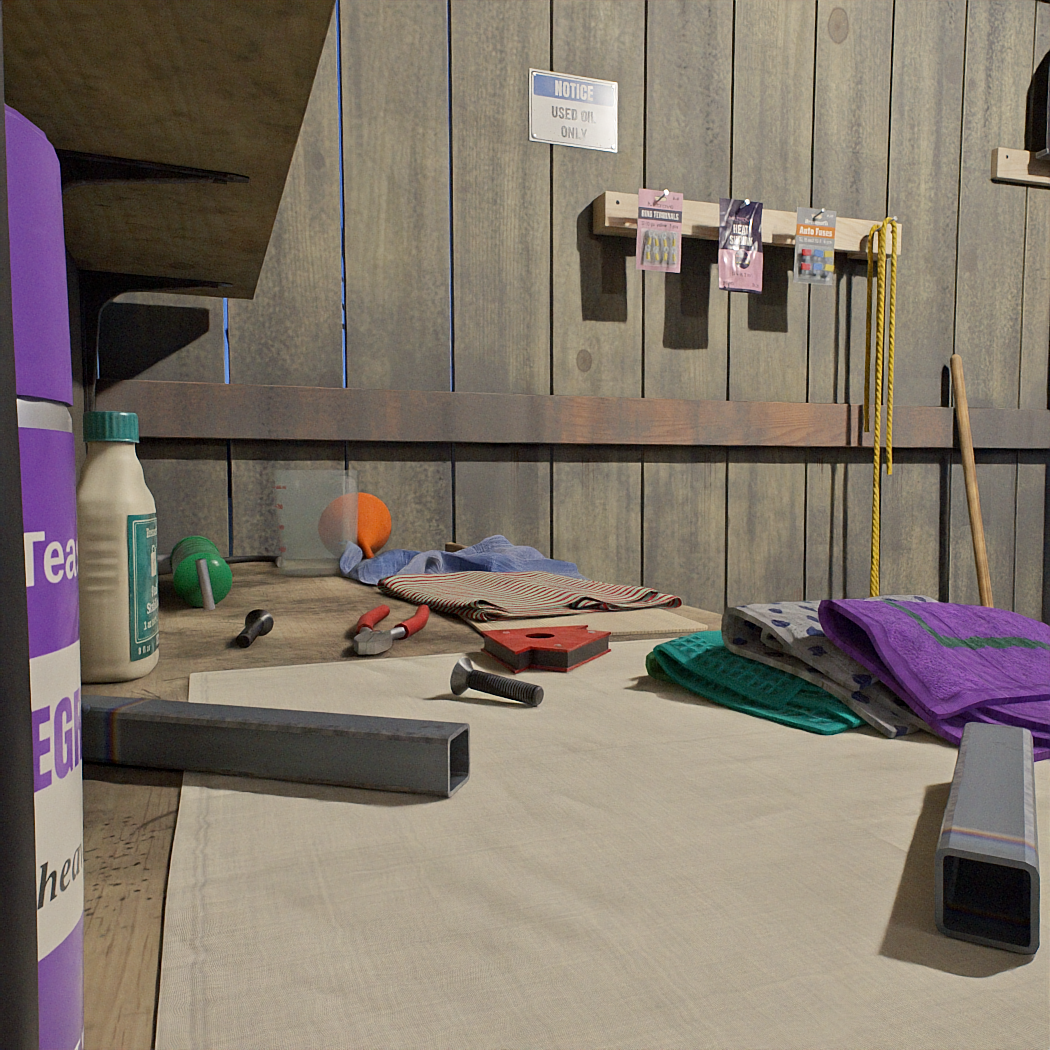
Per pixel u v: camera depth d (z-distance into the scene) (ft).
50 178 0.539
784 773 1.306
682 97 5.819
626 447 5.801
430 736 1.206
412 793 1.226
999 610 1.870
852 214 6.315
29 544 0.511
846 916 0.887
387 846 1.051
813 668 1.655
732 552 6.113
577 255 5.621
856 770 1.325
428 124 5.262
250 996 0.753
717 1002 0.742
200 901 0.921
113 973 0.799
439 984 0.767
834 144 6.235
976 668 1.599
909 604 1.769
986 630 1.761
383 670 2.016
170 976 0.786
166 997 0.754
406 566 3.702
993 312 6.790
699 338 5.947
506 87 5.414
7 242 0.181
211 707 1.358
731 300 6.017
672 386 5.894
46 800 0.527
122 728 1.342
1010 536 6.954
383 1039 0.695
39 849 0.523
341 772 1.241
